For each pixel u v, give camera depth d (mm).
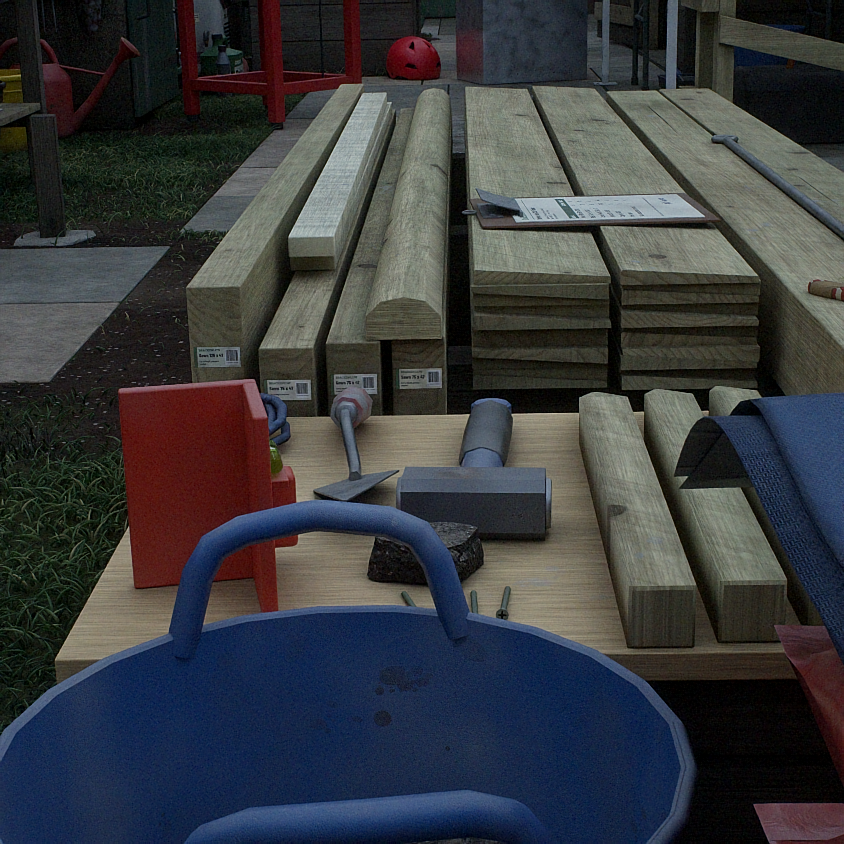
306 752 871
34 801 748
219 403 974
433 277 1468
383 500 1146
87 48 5039
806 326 1343
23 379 2219
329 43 6814
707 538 958
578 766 813
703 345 1462
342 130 2555
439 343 1375
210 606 971
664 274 1438
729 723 960
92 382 2206
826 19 5738
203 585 829
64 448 1905
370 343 1361
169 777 836
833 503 554
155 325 2520
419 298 1358
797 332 1380
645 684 768
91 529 1654
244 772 861
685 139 2411
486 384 1482
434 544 840
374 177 2343
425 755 868
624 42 8129
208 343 1369
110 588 1002
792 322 1400
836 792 961
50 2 4999
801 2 6318
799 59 4182
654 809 741
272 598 937
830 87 4343
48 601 1446
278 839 548
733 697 955
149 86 5284
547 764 829
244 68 6423
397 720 869
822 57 4179
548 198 1803
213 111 5569
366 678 867
